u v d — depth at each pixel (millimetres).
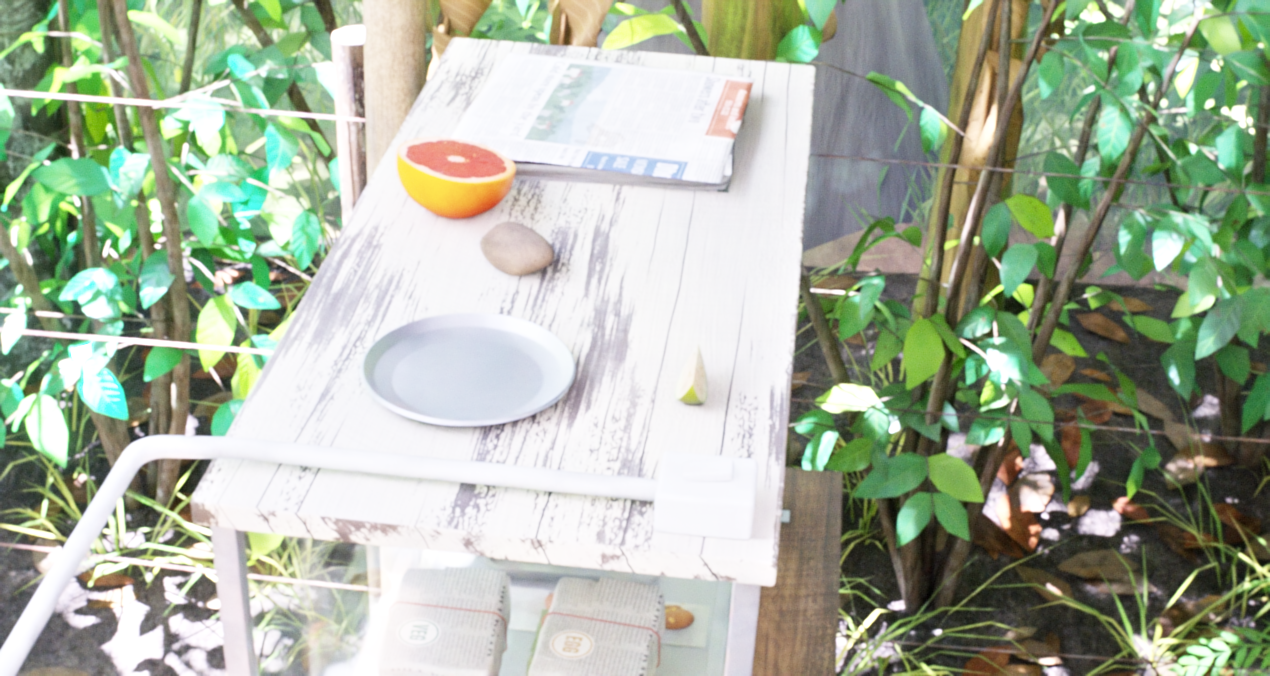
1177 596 3460
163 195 3032
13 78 3566
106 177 3103
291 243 3231
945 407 3185
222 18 5261
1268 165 3488
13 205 3697
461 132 1839
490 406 1428
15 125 3614
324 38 3677
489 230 1648
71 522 3512
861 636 3372
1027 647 3346
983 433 3051
